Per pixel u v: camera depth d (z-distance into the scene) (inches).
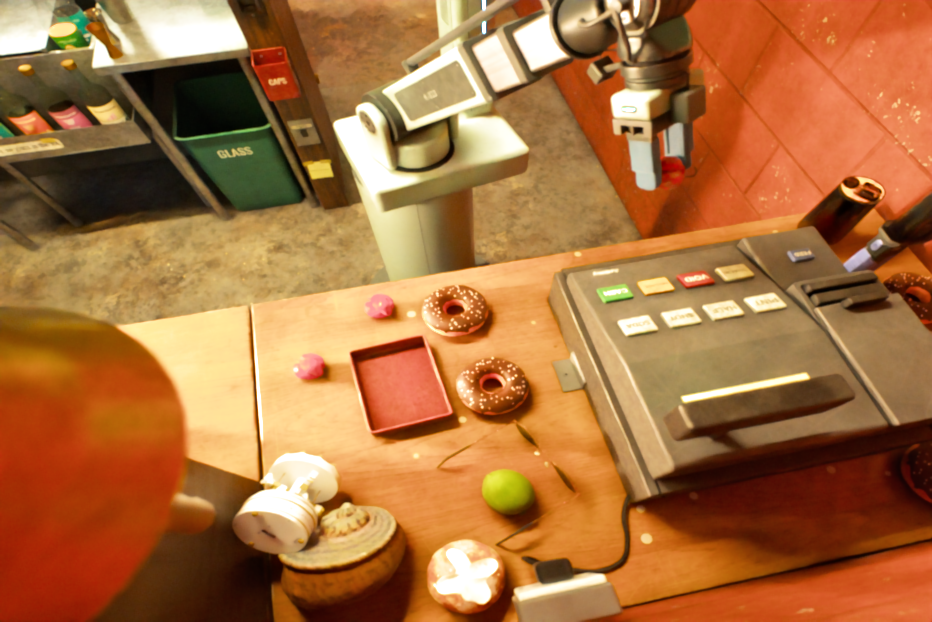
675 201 70.48
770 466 26.53
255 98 82.44
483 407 31.29
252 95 81.88
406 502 29.94
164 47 60.04
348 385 33.64
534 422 32.12
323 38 111.89
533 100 100.37
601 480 30.29
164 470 7.20
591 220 85.25
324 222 86.32
